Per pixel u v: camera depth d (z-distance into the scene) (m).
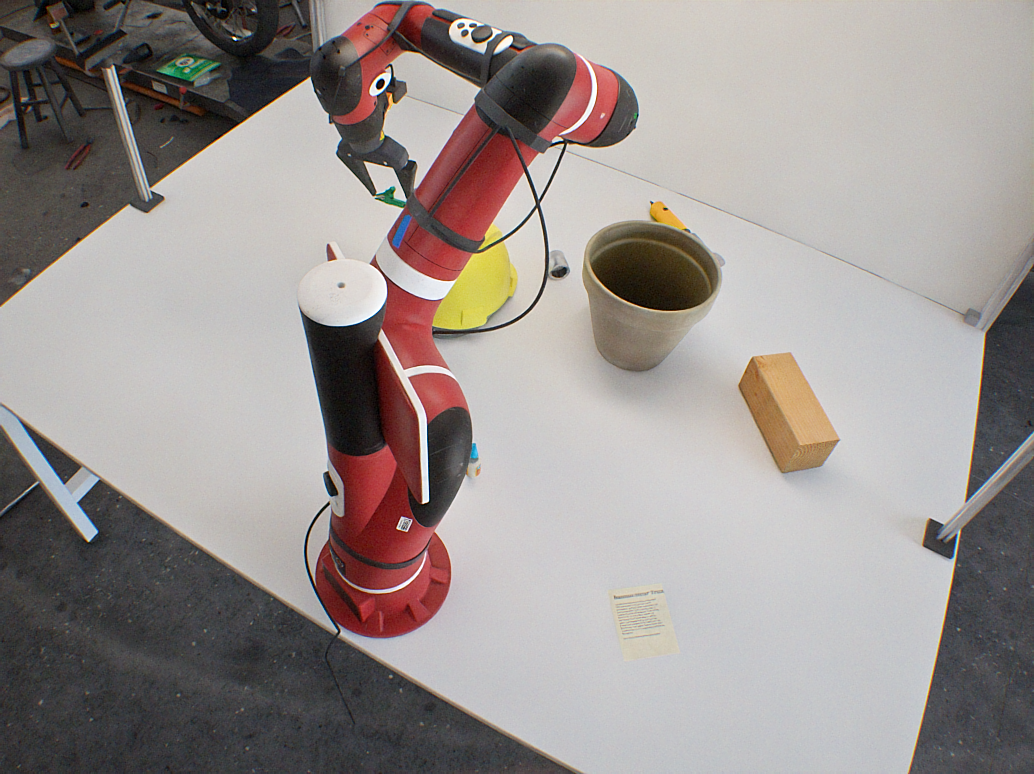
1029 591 2.049
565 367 1.441
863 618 1.150
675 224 1.667
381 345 0.705
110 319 1.444
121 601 1.874
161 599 1.890
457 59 1.052
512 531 1.217
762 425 1.361
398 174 1.323
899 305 1.627
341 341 0.678
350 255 1.598
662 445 1.342
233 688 1.764
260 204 1.691
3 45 3.787
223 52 3.410
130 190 2.942
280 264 1.569
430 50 1.086
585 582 1.169
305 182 1.750
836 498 1.293
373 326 0.683
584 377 1.429
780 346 1.516
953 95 1.319
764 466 1.327
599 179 1.828
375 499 0.894
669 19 1.519
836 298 1.623
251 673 1.793
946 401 1.455
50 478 1.723
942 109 1.350
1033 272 2.390
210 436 1.289
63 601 1.854
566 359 1.454
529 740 1.011
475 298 1.411
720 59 1.526
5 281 2.579
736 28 1.460
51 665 1.741
